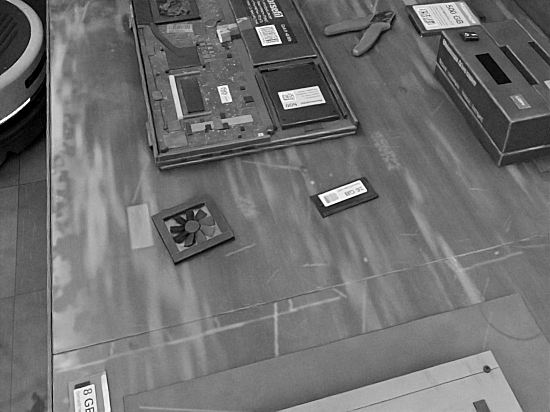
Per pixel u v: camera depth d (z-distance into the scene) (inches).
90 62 36.06
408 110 34.13
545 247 27.84
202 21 38.47
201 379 22.86
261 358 23.61
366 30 38.79
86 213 28.23
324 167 30.84
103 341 23.86
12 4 73.38
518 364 23.73
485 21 40.69
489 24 35.50
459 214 29.02
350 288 25.96
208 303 25.20
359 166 30.98
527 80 32.69
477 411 21.40
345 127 32.21
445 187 30.19
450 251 27.49
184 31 37.65
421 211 29.07
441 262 27.06
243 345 23.96
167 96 33.34
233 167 30.61
